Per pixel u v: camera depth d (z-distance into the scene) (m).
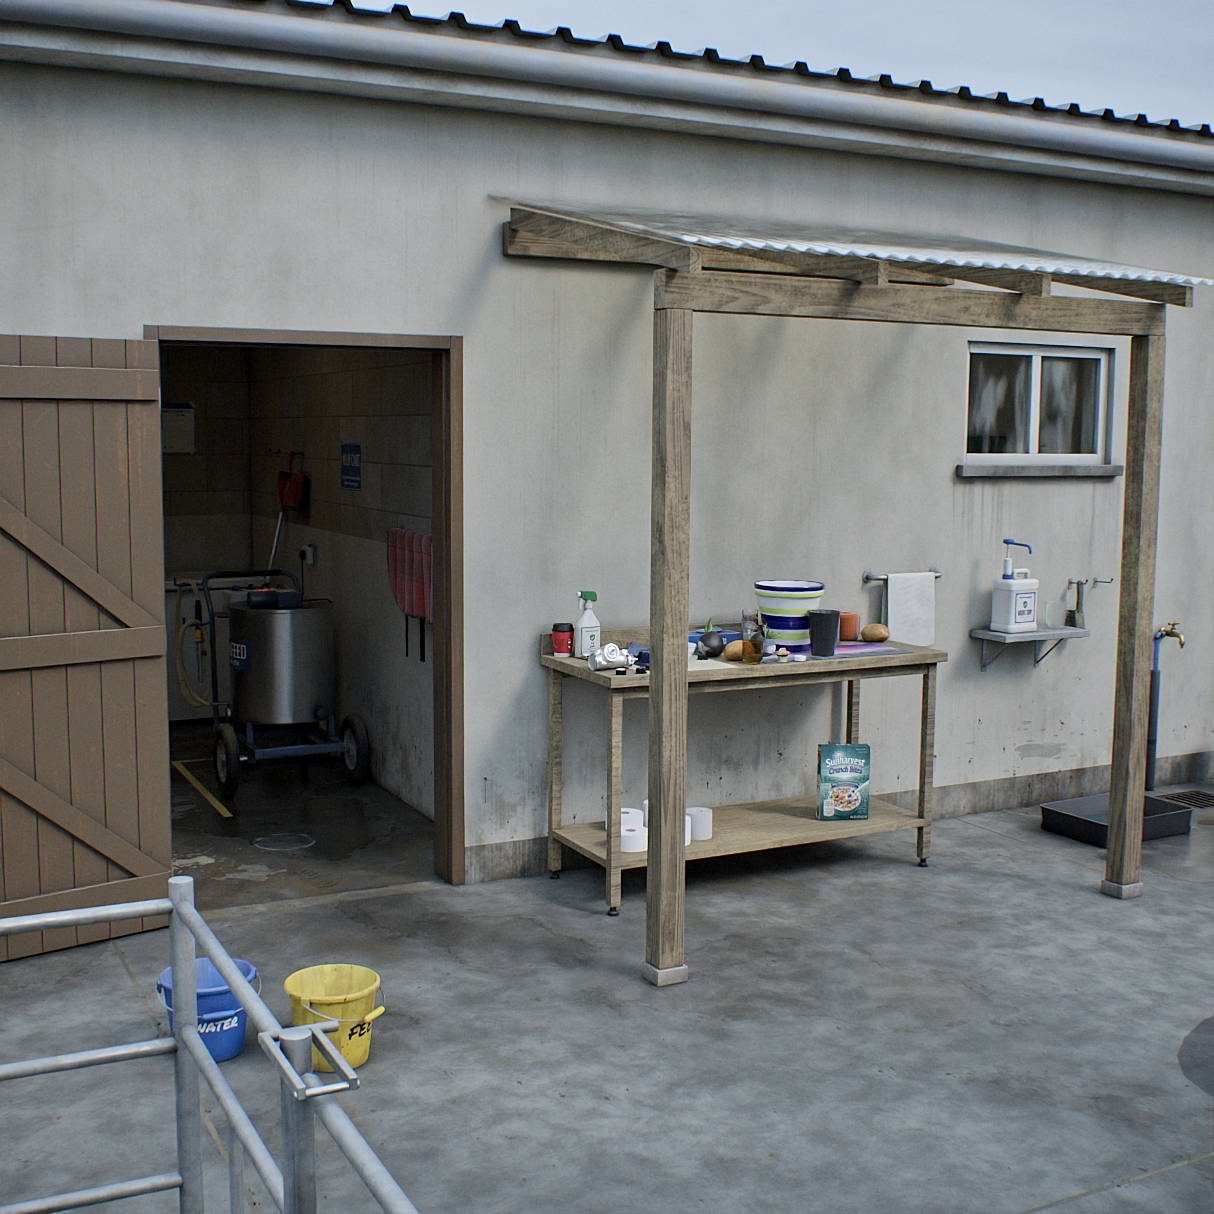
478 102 5.313
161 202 4.964
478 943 5.079
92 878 4.989
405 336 5.401
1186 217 7.100
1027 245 6.670
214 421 9.249
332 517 7.853
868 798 5.968
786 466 6.206
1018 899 5.601
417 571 6.421
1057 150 6.410
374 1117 3.773
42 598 4.793
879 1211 3.328
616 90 5.367
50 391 4.727
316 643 7.149
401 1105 3.843
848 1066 4.105
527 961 4.910
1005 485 6.756
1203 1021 4.422
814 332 6.200
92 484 4.867
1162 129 6.677
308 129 5.160
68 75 4.787
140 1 4.563
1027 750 6.989
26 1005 4.471
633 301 5.804
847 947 5.067
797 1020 4.429
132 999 4.535
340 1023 4.006
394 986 4.675
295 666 7.088
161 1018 4.391
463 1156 3.573
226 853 6.125
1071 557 6.987
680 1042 4.263
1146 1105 3.861
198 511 9.263
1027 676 6.939
